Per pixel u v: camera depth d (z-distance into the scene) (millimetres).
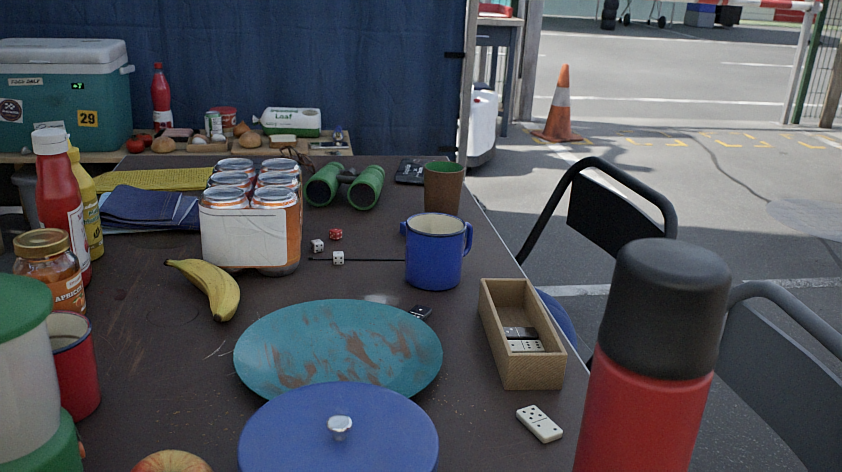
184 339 784
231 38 2860
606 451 440
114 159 2477
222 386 705
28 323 437
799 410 792
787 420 813
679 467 437
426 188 1172
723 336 934
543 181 3771
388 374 734
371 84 3016
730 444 1762
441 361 738
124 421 644
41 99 2414
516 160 4129
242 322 826
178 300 868
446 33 2976
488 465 616
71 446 502
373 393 596
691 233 3157
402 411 574
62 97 2423
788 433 811
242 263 919
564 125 4625
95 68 2399
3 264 2503
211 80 2901
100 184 1234
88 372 635
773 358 837
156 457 509
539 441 650
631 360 410
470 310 884
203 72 2884
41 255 751
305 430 543
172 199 1145
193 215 1105
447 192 1158
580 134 4832
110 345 763
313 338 794
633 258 407
